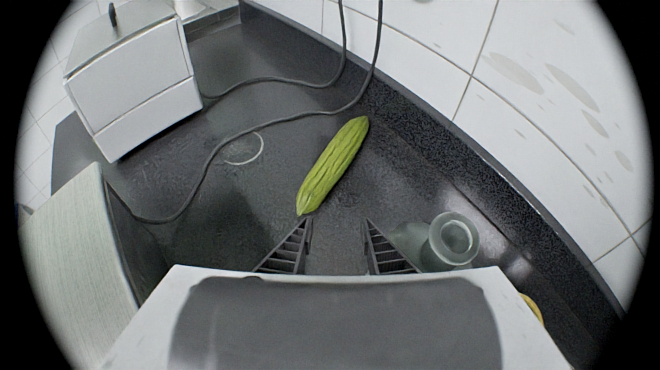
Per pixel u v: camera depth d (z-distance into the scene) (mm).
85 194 157
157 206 343
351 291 52
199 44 595
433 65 354
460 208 369
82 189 159
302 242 151
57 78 814
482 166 330
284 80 499
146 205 342
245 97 474
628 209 189
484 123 336
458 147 349
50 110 873
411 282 57
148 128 377
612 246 222
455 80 339
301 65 537
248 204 356
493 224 357
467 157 344
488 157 325
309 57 511
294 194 368
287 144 415
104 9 805
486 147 353
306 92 486
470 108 343
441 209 367
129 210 289
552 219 277
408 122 402
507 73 270
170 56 326
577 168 243
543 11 188
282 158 400
